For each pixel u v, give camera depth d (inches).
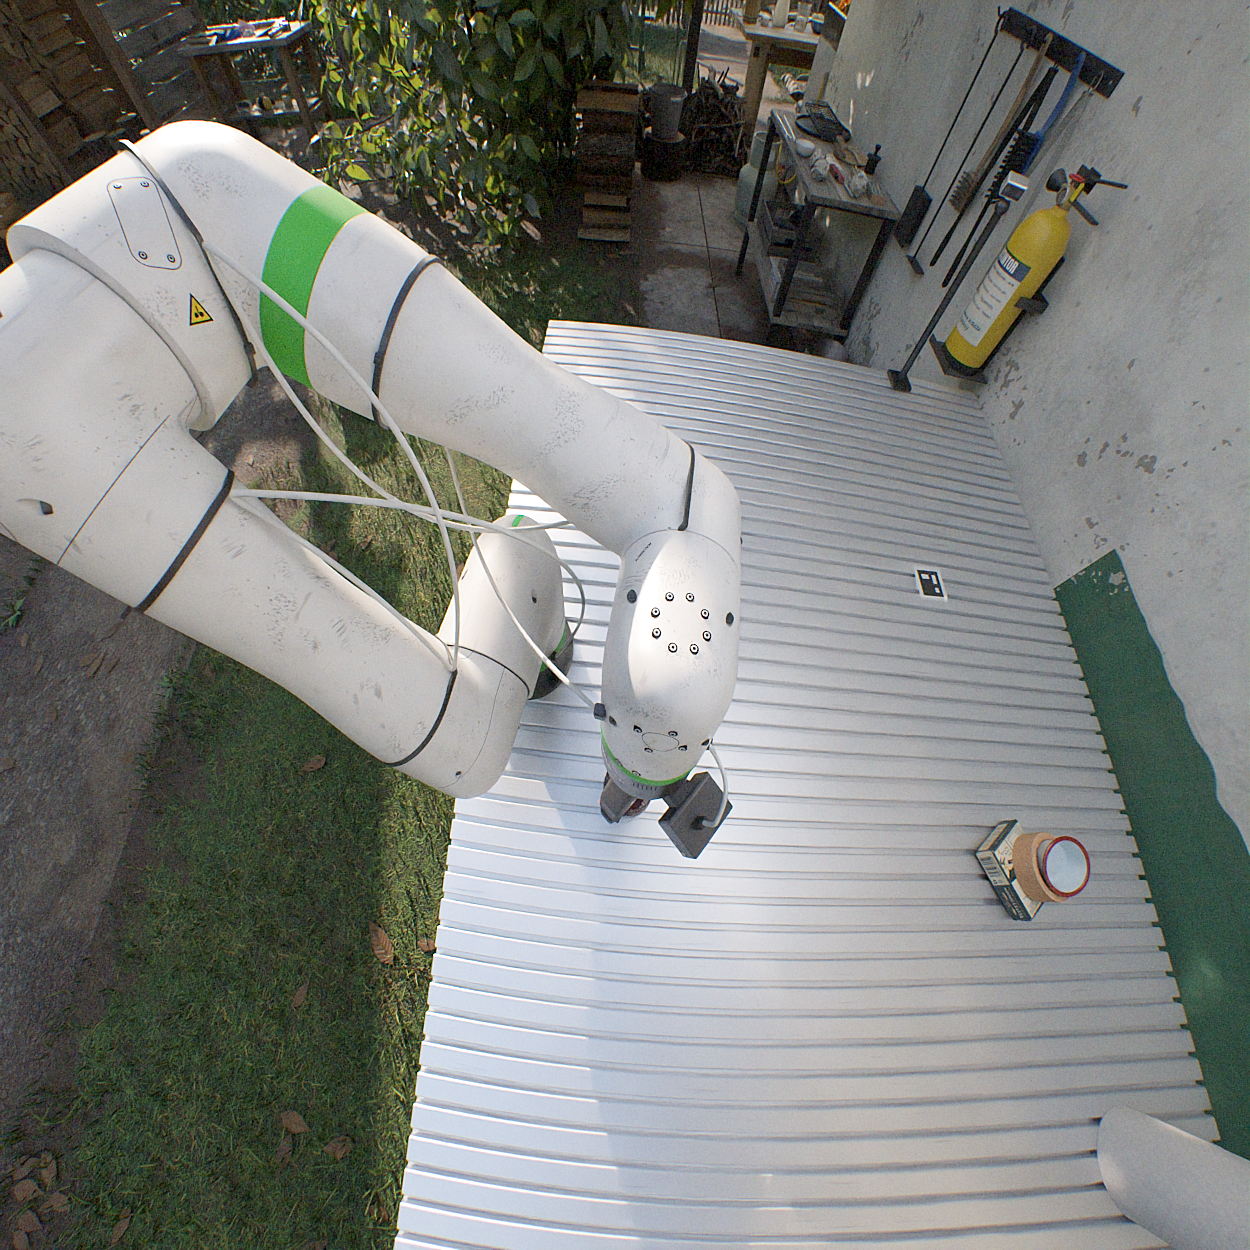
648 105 121.20
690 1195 18.57
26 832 48.94
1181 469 26.39
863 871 24.64
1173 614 26.81
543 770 26.63
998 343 43.01
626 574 12.99
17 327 6.34
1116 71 29.10
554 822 25.52
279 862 50.11
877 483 36.46
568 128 110.27
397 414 11.81
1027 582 33.23
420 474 11.13
